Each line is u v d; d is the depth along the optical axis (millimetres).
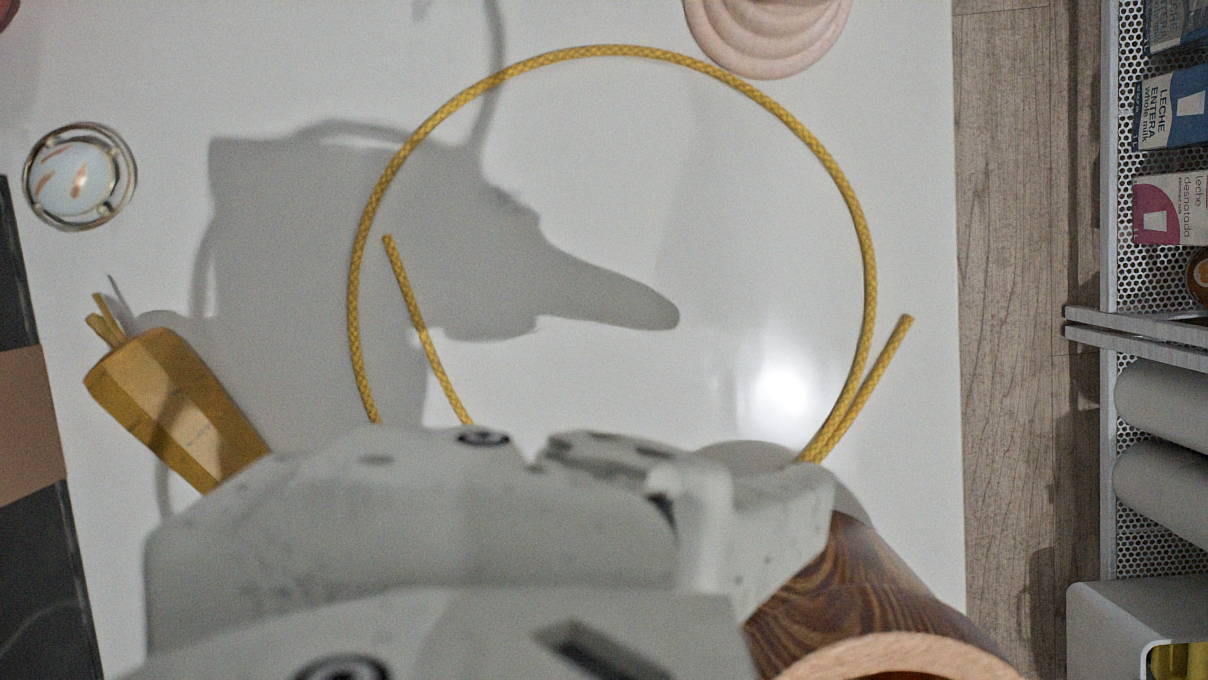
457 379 273
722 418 273
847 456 275
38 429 267
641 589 84
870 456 275
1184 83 942
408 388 273
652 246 265
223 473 252
